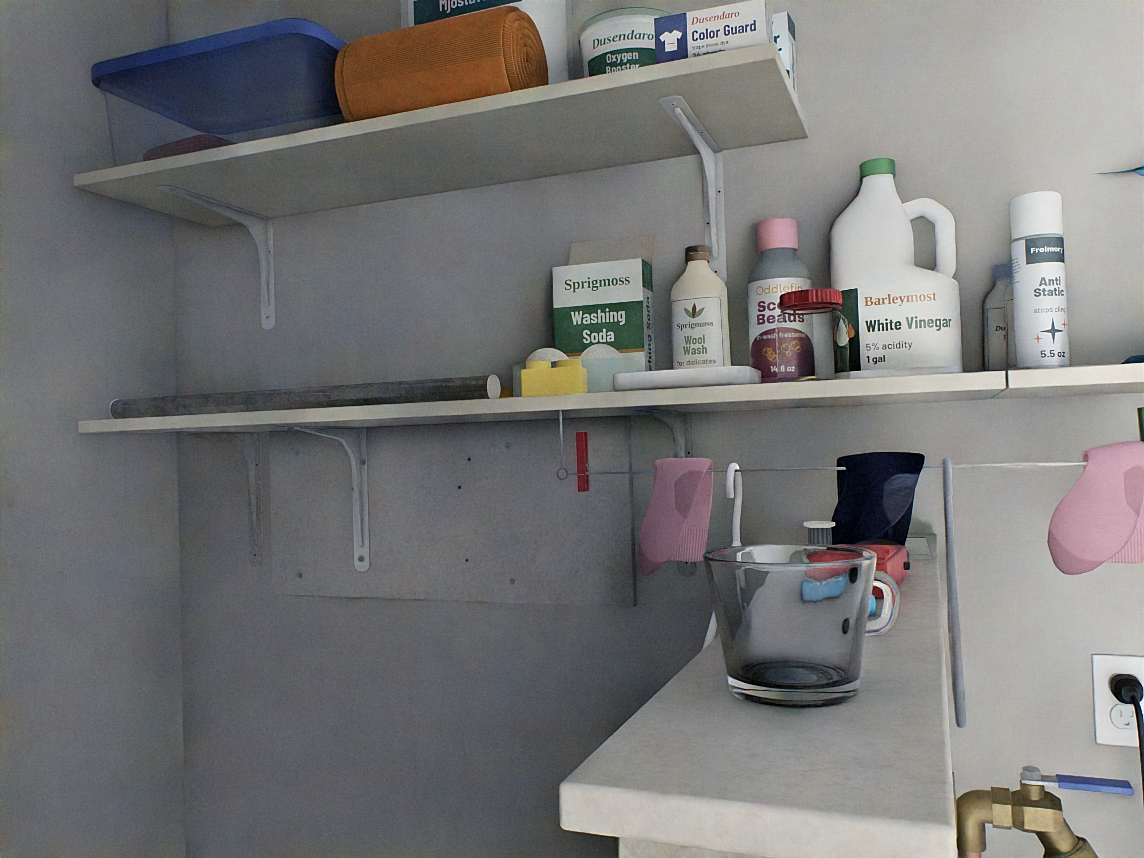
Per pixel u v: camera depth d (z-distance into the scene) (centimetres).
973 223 122.4
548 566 142.4
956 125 123.3
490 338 148.7
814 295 103.8
